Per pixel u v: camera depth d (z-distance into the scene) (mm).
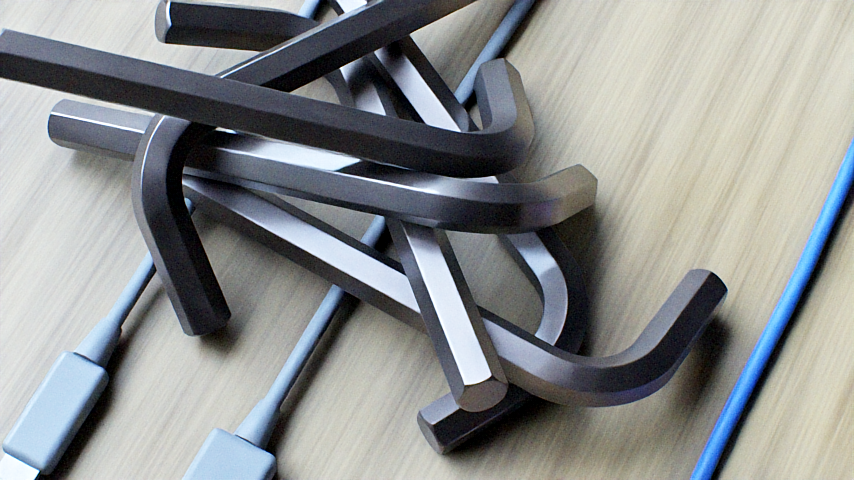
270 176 370
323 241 375
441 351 348
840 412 379
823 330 387
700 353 384
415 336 383
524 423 375
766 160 405
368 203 362
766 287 391
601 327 386
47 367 376
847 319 389
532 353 359
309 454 370
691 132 407
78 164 398
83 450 369
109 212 393
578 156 404
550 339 372
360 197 363
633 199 399
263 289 386
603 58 415
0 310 382
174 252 368
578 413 377
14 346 378
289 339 381
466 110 408
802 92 413
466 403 342
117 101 348
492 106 385
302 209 395
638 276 391
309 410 375
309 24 403
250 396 375
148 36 413
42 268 386
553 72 413
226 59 411
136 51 411
